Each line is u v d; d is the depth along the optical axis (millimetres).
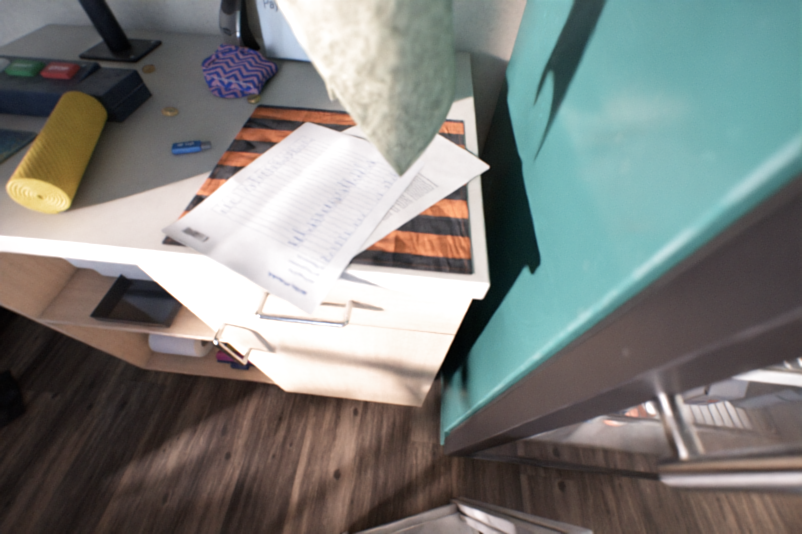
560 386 303
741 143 155
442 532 787
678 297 182
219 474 969
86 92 447
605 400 260
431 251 346
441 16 224
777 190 147
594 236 271
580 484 976
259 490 949
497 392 509
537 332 366
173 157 433
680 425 215
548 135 389
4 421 1037
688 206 181
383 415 1077
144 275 755
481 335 620
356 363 683
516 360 423
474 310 702
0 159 417
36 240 344
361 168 425
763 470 160
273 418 1064
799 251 128
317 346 615
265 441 1024
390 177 415
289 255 337
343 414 1076
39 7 679
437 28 226
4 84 459
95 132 424
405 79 234
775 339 146
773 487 158
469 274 329
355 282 347
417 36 217
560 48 378
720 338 156
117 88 465
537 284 379
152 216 368
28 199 343
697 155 179
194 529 893
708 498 963
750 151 150
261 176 408
